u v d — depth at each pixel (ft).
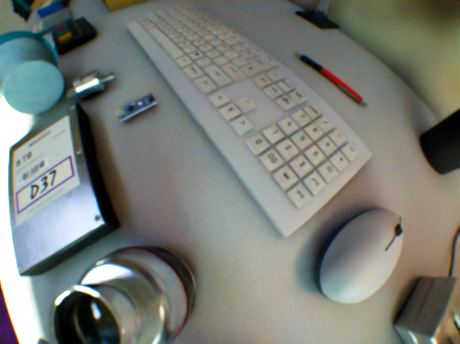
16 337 0.483
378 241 0.353
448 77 0.698
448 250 0.474
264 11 1.079
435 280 0.360
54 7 1.030
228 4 1.086
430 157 0.631
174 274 0.277
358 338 0.352
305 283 0.419
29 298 0.302
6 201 0.396
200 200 0.486
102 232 0.376
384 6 0.782
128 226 0.436
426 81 0.838
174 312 0.217
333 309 0.390
